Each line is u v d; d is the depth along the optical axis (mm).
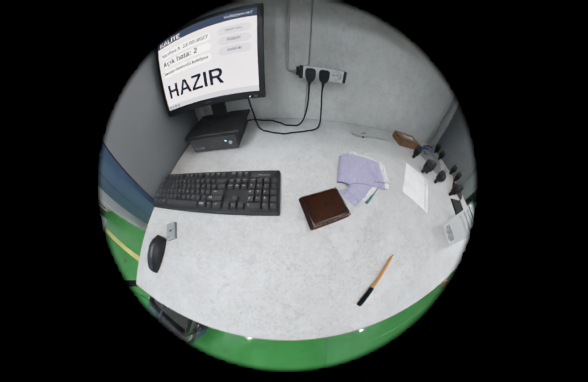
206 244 266
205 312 164
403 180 395
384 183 351
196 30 156
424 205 325
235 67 289
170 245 248
